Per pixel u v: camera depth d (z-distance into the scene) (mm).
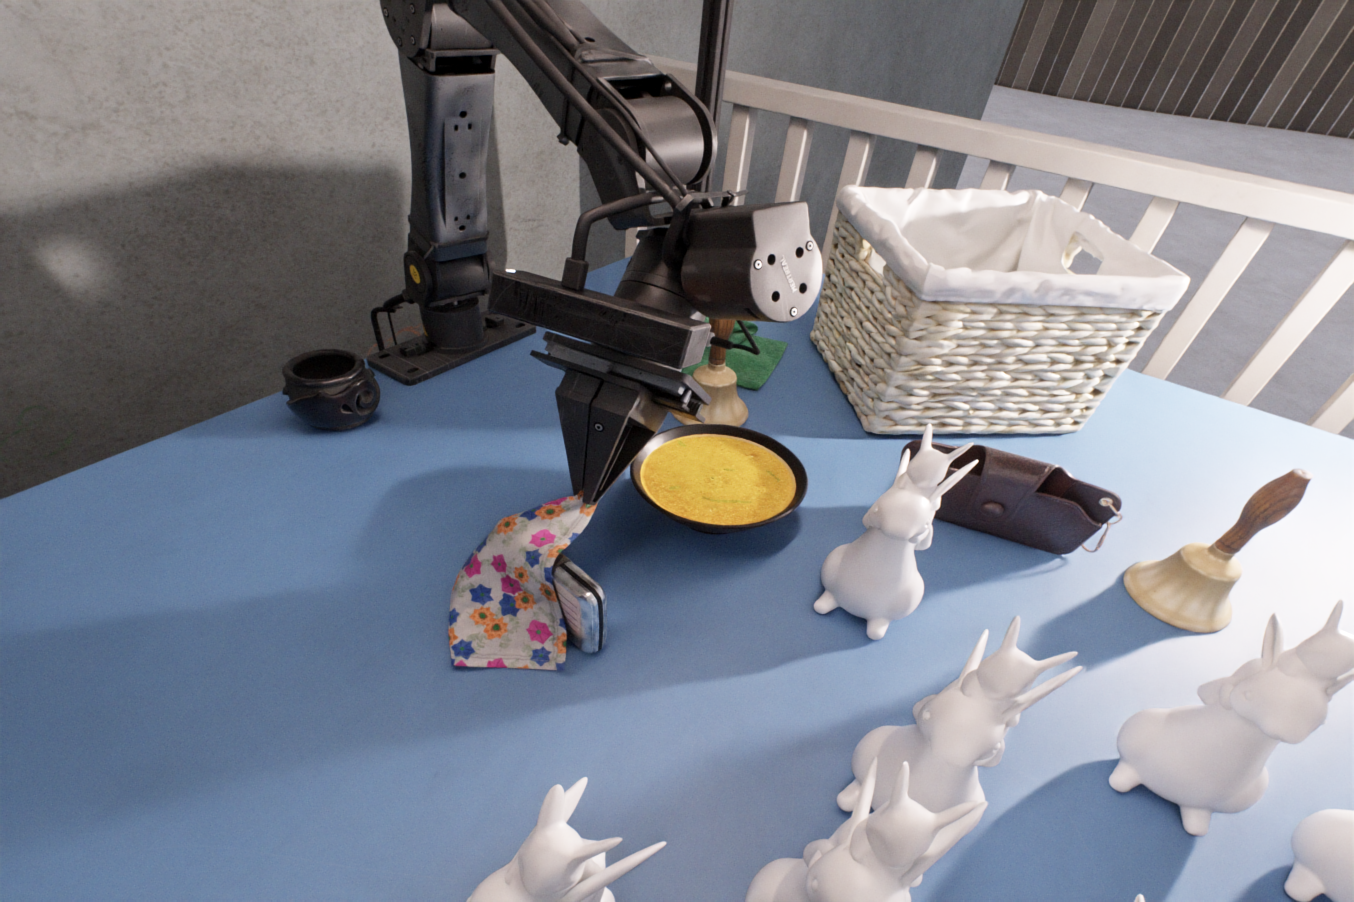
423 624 516
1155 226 955
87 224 867
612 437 447
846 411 786
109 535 560
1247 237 906
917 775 375
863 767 415
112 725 438
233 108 928
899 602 516
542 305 393
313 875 381
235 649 487
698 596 557
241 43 899
